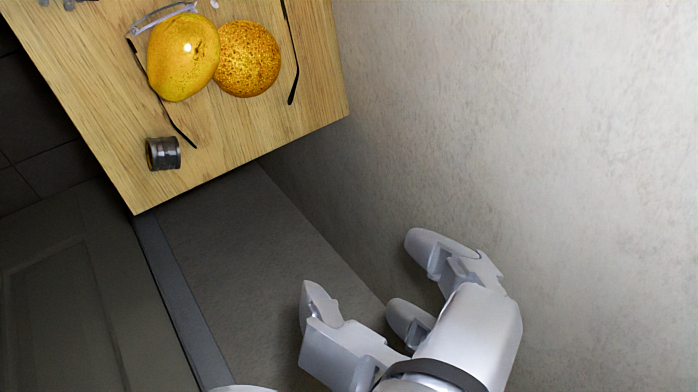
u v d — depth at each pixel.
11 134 1.124
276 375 0.771
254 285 0.920
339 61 0.515
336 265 0.930
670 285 0.281
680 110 0.226
